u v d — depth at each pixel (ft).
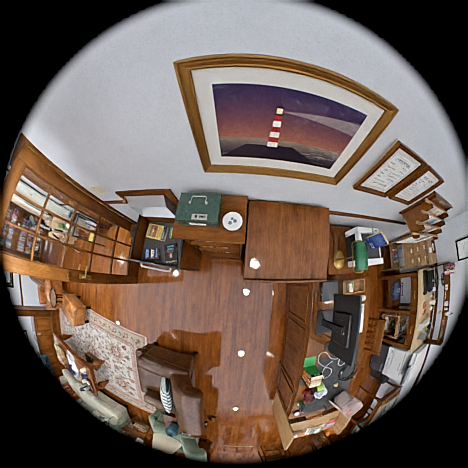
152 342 4.895
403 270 4.982
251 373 4.499
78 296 5.089
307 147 1.632
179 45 0.547
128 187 2.913
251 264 3.014
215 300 5.725
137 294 5.676
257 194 3.081
